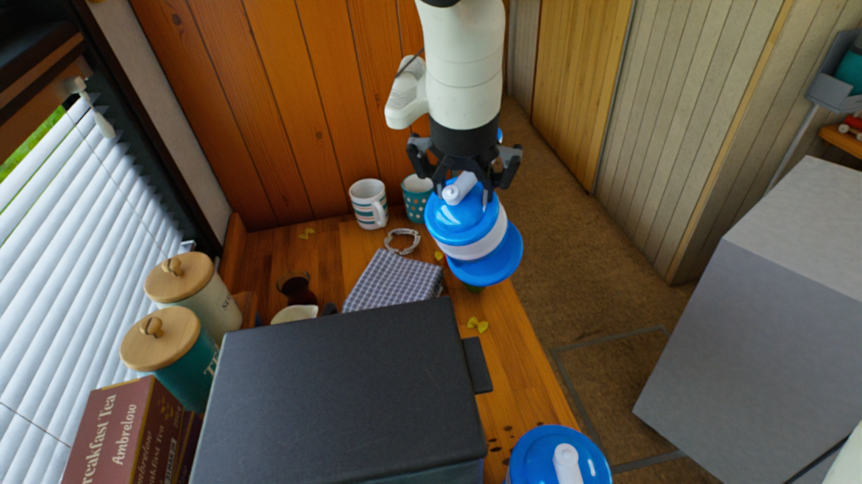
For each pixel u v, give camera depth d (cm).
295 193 104.6
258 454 35.9
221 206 98.4
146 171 74.4
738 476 130.7
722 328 109.9
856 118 141.7
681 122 169.8
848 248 93.2
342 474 34.2
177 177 78.6
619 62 198.2
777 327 98.6
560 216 239.0
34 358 44.7
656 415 146.3
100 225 60.5
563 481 42.6
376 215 100.8
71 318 51.2
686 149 169.9
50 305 47.2
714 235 179.5
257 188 101.7
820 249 93.6
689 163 169.8
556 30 249.5
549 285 204.0
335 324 45.0
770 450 116.9
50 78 52.2
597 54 213.0
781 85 135.9
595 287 200.9
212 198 94.0
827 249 93.4
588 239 224.2
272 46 82.3
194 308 59.8
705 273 106.0
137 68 72.4
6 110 44.7
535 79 292.5
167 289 58.2
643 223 207.6
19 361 42.1
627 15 184.8
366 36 84.4
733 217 174.1
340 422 37.3
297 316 77.3
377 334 43.6
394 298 78.7
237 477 34.7
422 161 54.0
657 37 173.7
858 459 13.7
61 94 55.1
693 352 120.9
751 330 103.9
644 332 181.2
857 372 90.0
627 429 153.3
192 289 58.1
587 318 188.8
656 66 177.7
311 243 102.1
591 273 207.3
